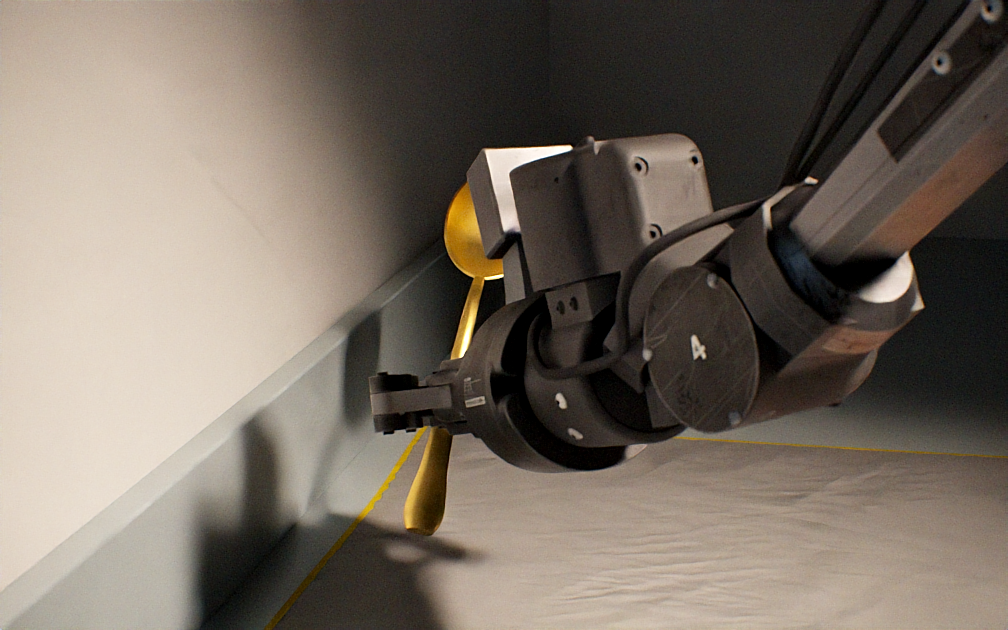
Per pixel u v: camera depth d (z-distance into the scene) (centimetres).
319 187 91.8
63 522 62.7
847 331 47.1
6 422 57.9
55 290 61.1
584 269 55.7
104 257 65.1
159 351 70.9
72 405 62.9
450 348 117.2
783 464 93.1
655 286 53.5
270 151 83.6
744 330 48.4
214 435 74.3
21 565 59.5
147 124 68.5
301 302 89.7
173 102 71.1
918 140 42.8
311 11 88.9
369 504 87.1
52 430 61.4
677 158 54.9
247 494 77.1
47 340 60.7
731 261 48.8
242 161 79.7
